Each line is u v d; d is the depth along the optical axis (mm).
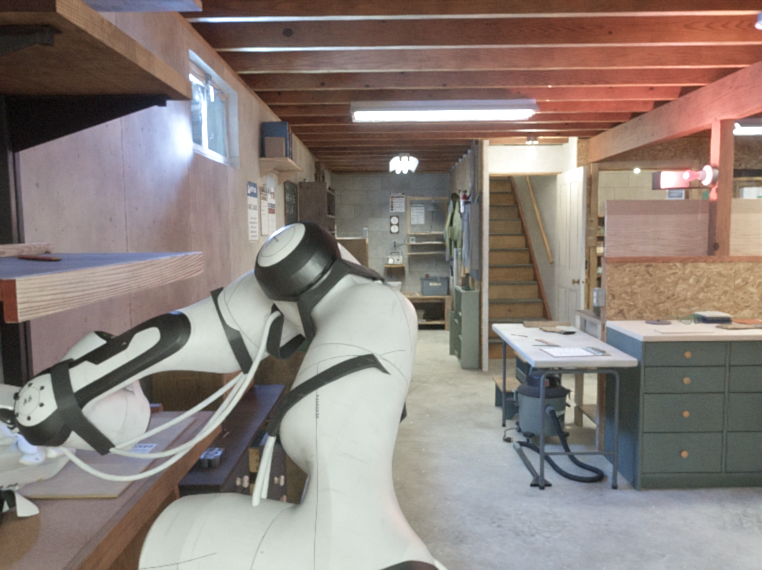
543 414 3211
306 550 434
